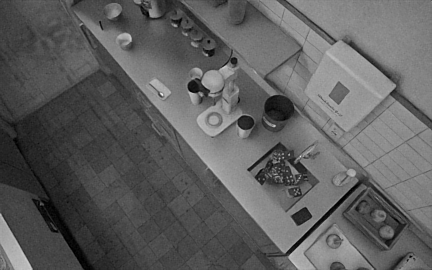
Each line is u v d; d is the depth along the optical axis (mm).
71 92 2910
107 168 2625
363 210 1549
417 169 1299
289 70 1608
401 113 1177
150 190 2554
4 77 2971
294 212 1613
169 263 2340
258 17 1445
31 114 2817
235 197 1640
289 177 1771
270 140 1769
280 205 1761
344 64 1113
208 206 2507
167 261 2345
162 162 2649
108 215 2473
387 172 1483
